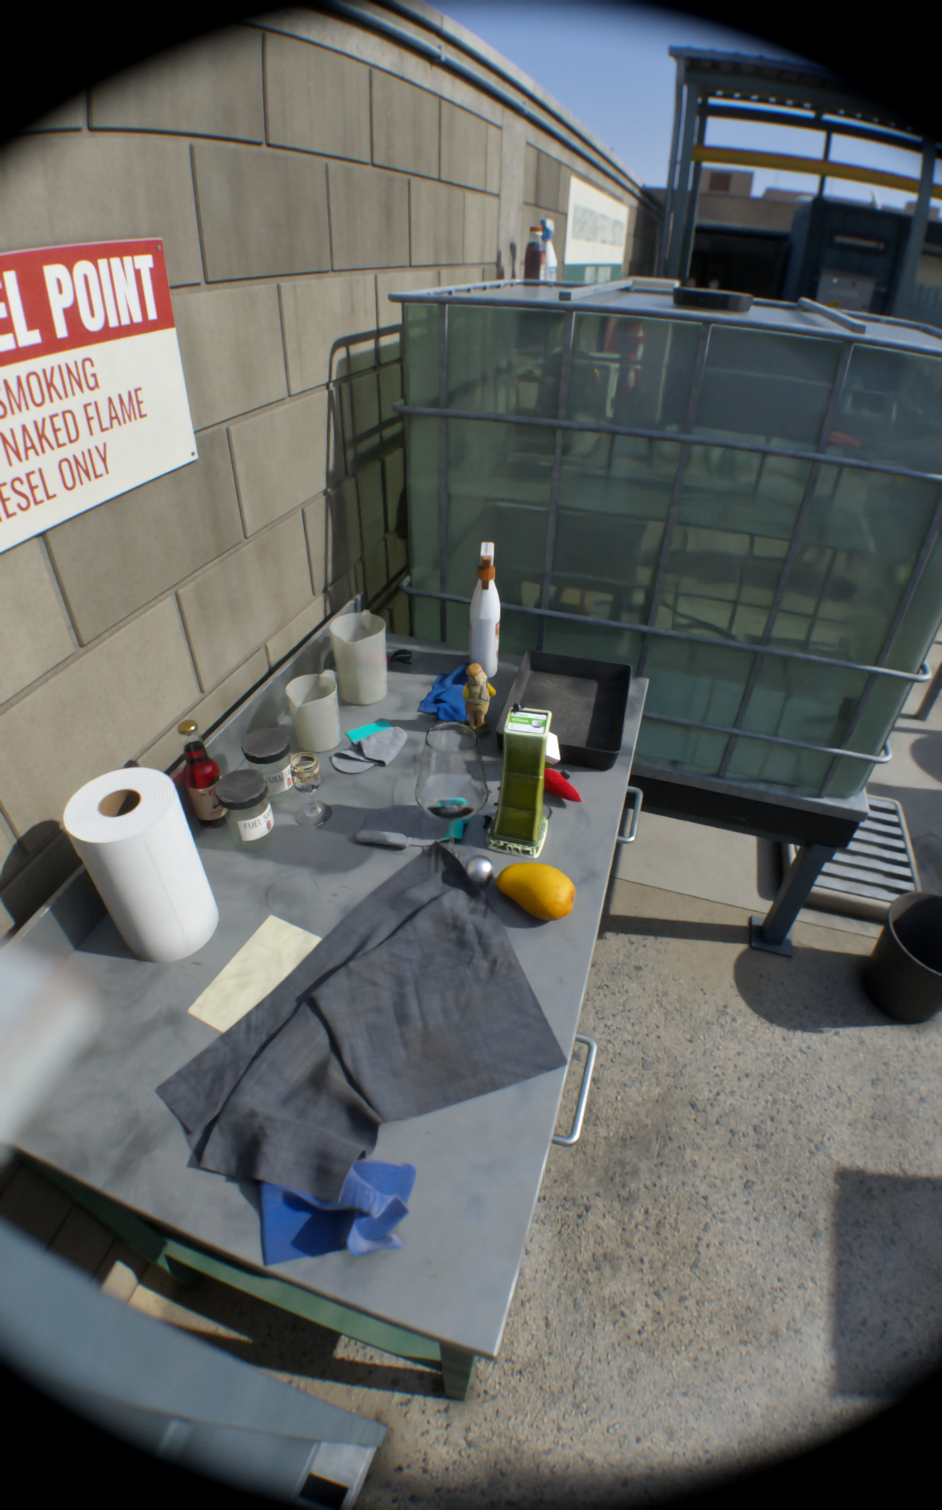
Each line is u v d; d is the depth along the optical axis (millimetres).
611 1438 1051
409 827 1030
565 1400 1108
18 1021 84
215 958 848
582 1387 1126
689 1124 1541
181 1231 600
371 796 1095
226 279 935
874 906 1987
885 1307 1204
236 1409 334
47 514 745
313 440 1284
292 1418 450
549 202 2470
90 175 657
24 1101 85
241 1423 345
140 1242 1030
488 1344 537
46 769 834
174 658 1037
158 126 717
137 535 903
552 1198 1411
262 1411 379
